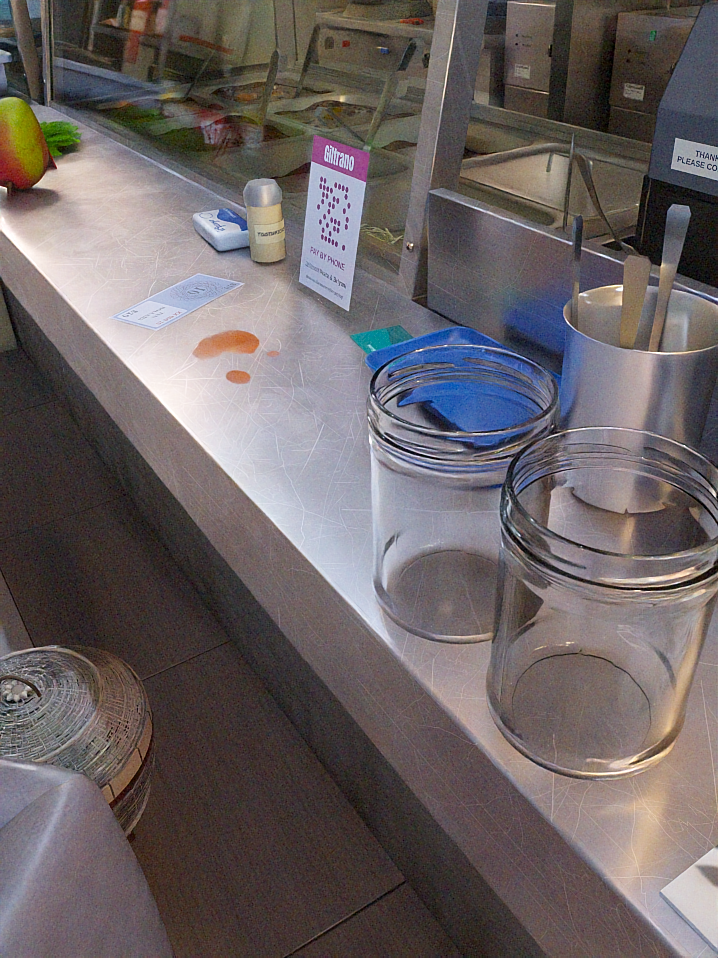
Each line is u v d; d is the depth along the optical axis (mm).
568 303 553
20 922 479
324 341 805
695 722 423
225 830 1314
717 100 777
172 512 1714
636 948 352
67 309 921
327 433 666
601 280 647
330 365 763
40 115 1806
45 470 2186
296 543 554
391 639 479
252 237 971
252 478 618
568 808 385
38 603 1764
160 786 1384
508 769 405
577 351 527
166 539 1850
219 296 906
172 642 1658
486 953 1059
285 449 649
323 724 1320
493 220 731
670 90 816
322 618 549
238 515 630
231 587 1516
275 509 586
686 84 803
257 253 978
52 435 2332
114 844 584
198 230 1069
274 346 800
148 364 778
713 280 847
